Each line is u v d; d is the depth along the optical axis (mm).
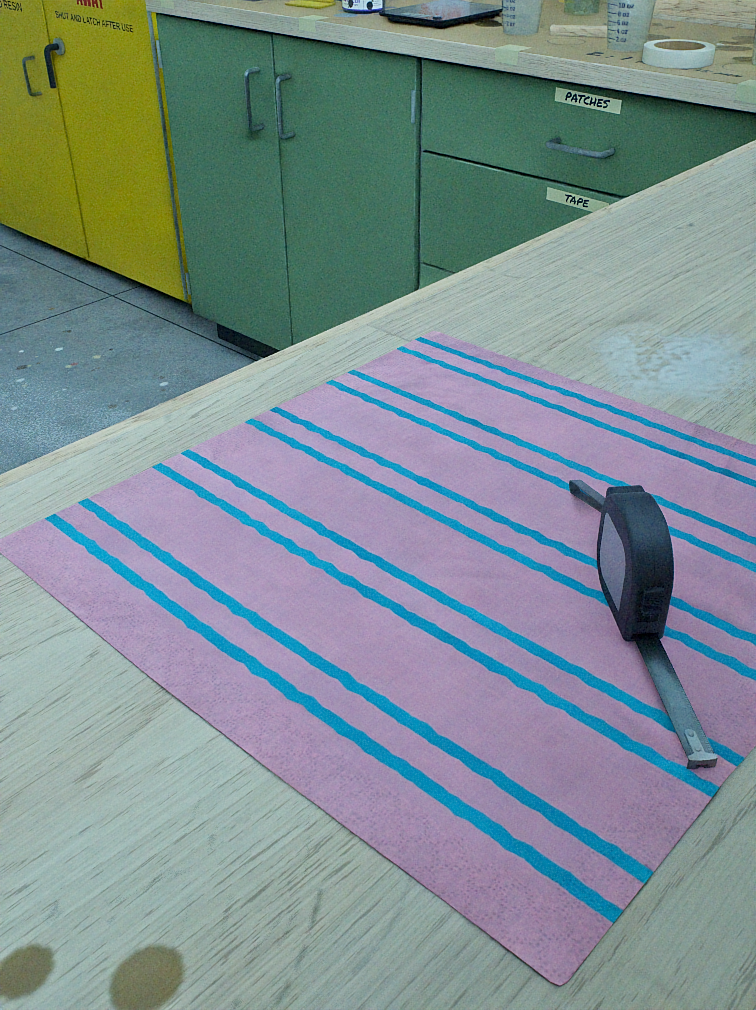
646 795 411
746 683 463
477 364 736
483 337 777
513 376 720
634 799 409
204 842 395
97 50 2761
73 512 583
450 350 756
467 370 728
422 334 782
